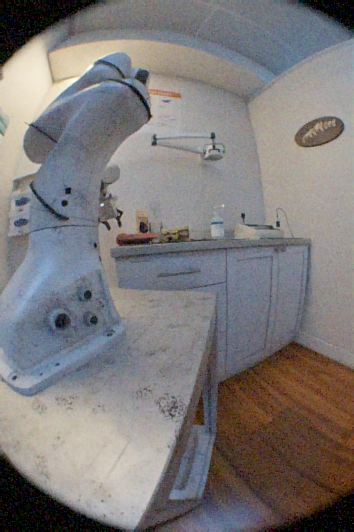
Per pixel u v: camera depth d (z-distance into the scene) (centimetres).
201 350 15.2
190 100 95.6
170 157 97.4
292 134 89.1
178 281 61.2
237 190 122.7
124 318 22.5
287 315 96.8
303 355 92.2
